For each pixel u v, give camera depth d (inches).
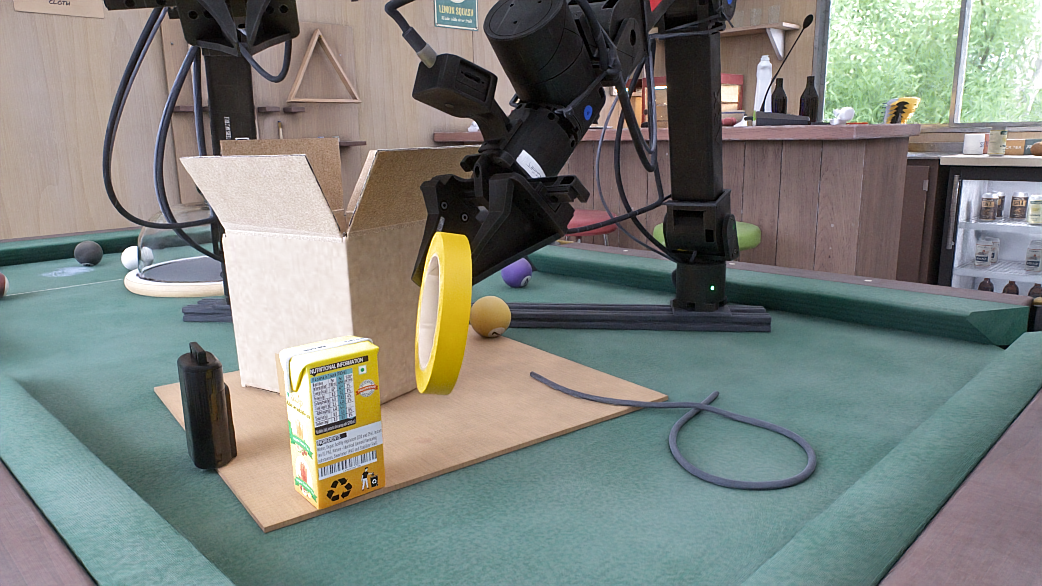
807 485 20.52
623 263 46.03
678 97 32.62
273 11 21.02
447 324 17.62
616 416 25.62
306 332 26.04
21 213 95.40
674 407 25.78
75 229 100.06
